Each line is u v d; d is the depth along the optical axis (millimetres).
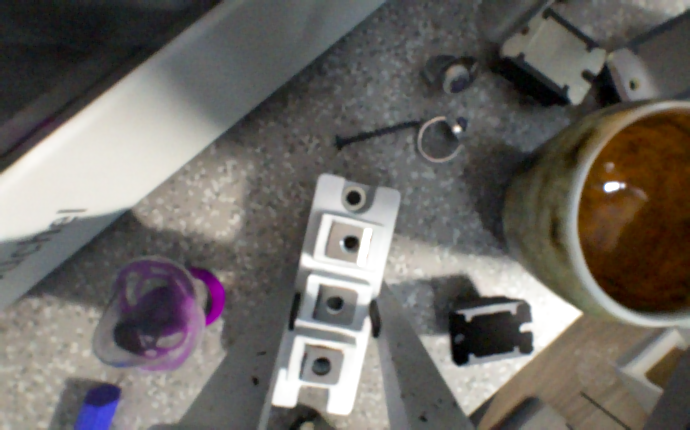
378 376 127
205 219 115
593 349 1166
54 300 112
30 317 111
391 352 74
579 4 126
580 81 113
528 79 113
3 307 93
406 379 66
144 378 117
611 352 1175
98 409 104
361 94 119
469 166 125
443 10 120
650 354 1109
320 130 118
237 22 60
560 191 76
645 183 104
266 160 116
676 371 263
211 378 59
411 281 125
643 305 87
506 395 1140
